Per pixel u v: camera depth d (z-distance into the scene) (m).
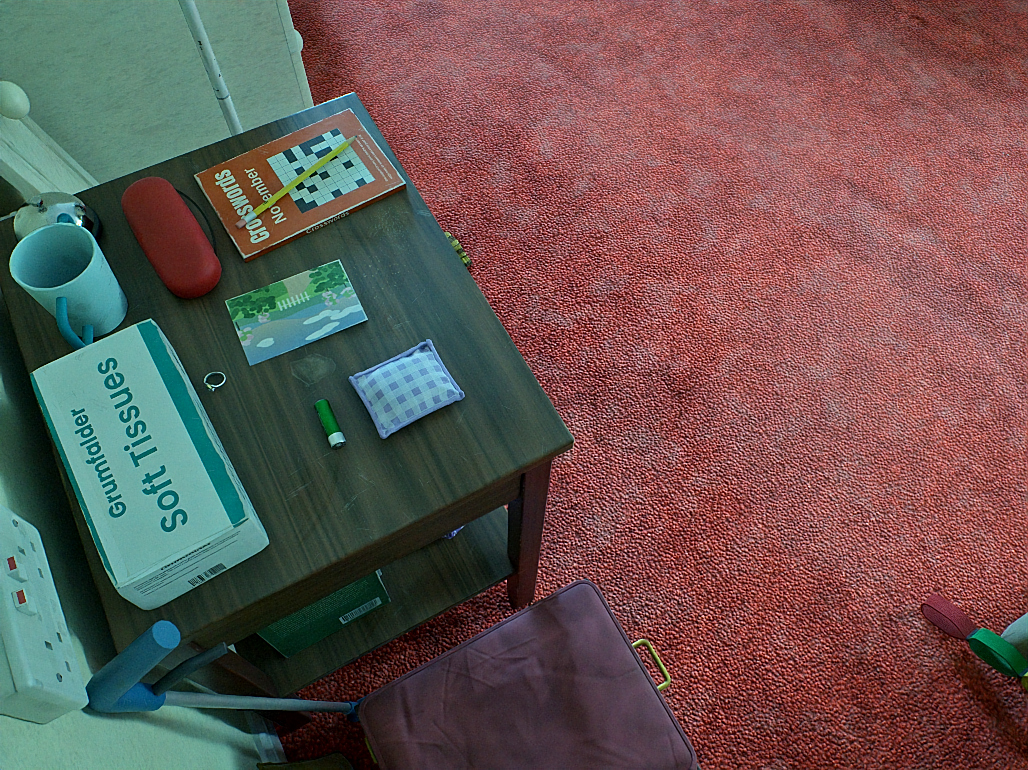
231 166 0.955
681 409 1.536
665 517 1.439
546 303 1.638
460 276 0.901
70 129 1.343
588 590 1.079
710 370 1.575
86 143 1.376
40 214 0.868
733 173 1.800
